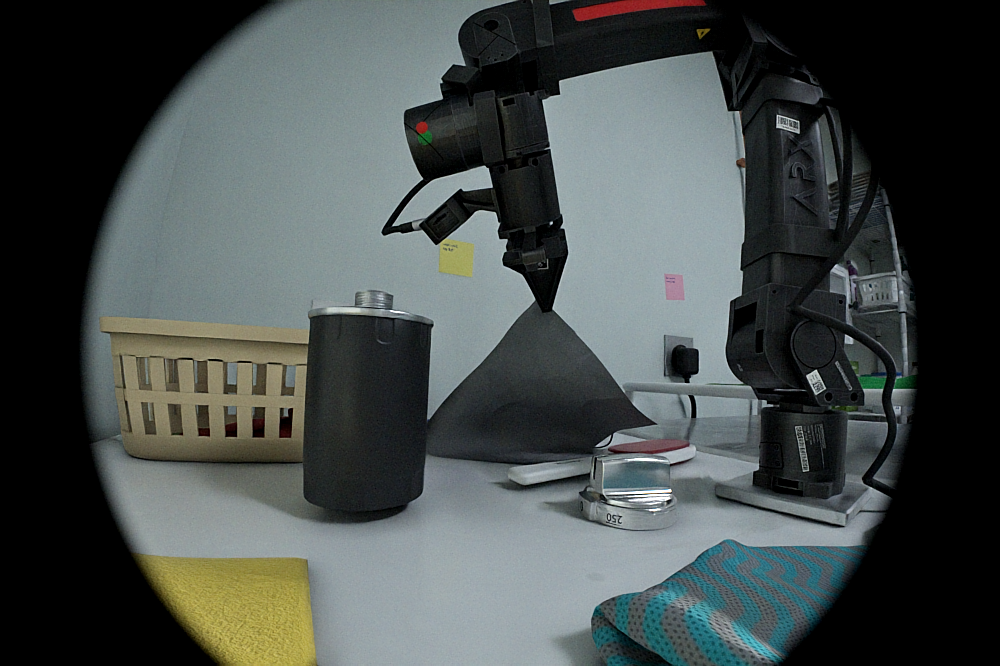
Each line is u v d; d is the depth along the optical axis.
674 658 0.081
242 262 0.635
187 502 0.199
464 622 0.120
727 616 0.091
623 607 0.101
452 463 0.351
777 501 0.224
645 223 1.004
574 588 0.144
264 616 0.101
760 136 0.260
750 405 1.149
